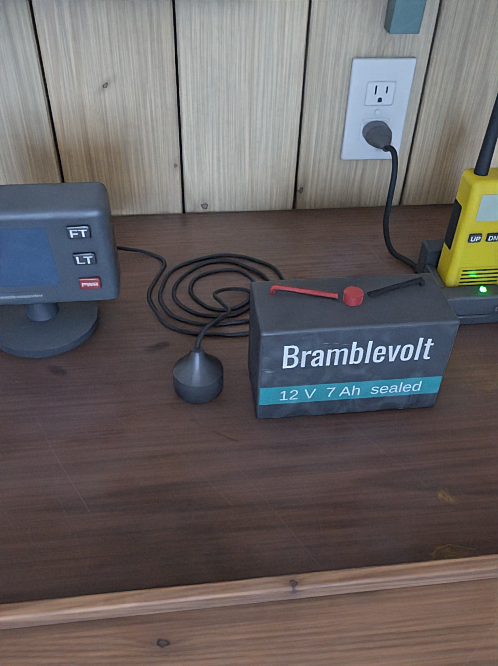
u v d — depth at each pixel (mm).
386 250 713
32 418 511
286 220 757
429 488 469
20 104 662
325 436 504
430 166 767
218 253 693
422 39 668
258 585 381
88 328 584
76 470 473
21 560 417
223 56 655
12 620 364
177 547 427
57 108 669
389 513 452
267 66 667
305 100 697
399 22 632
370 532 440
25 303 561
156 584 407
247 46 652
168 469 476
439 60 685
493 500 463
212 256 690
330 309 477
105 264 533
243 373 556
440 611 386
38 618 366
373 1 638
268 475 474
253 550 427
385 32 659
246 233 733
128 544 428
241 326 605
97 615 372
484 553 430
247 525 441
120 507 450
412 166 764
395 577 388
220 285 654
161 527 438
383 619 381
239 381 549
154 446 492
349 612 384
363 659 364
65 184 502
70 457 482
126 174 727
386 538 437
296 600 389
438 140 746
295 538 435
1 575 409
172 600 373
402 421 519
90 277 543
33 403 523
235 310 624
